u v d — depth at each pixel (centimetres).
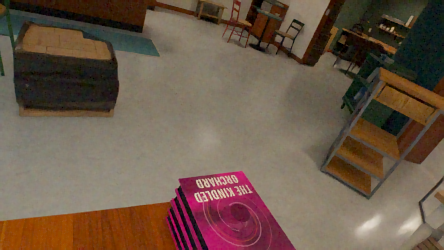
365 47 635.7
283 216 174.8
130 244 48.8
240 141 234.7
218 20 639.1
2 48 228.2
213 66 376.3
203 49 429.1
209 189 51.4
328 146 286.5
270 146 245.0
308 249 158.1
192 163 188.6
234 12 677.5
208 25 598.5
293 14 610.9
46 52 158.3
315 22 553.9
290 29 617.8
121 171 160.1
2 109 167.2
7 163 136.2
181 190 51.2
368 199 225.3
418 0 731.9
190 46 419.1
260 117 289.2
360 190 226.4
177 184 167.0
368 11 864.9
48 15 329.1
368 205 218.3
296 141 270.9
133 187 153.2
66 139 165.9
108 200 140.1
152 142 192.9
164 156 184.7
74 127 177.5
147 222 54.0
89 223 49.4
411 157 327.5
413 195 259.1
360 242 177.9
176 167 179.6
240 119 269.5
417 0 734.2
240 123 262.4
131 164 167.7
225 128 244.7
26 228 44.4
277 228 48.8
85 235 47.2
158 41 387.2
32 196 126.3
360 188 226.4
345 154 226.4
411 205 241.6
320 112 368.0
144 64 302.5
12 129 156.6
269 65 485.1
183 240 49.4
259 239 45.3
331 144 293.3
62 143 161.9
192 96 276.1
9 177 130.0
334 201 207.3
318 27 548.8
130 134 191.8
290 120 309.9
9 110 168.8
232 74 375.1
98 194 141.0
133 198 146.8
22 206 120.4
